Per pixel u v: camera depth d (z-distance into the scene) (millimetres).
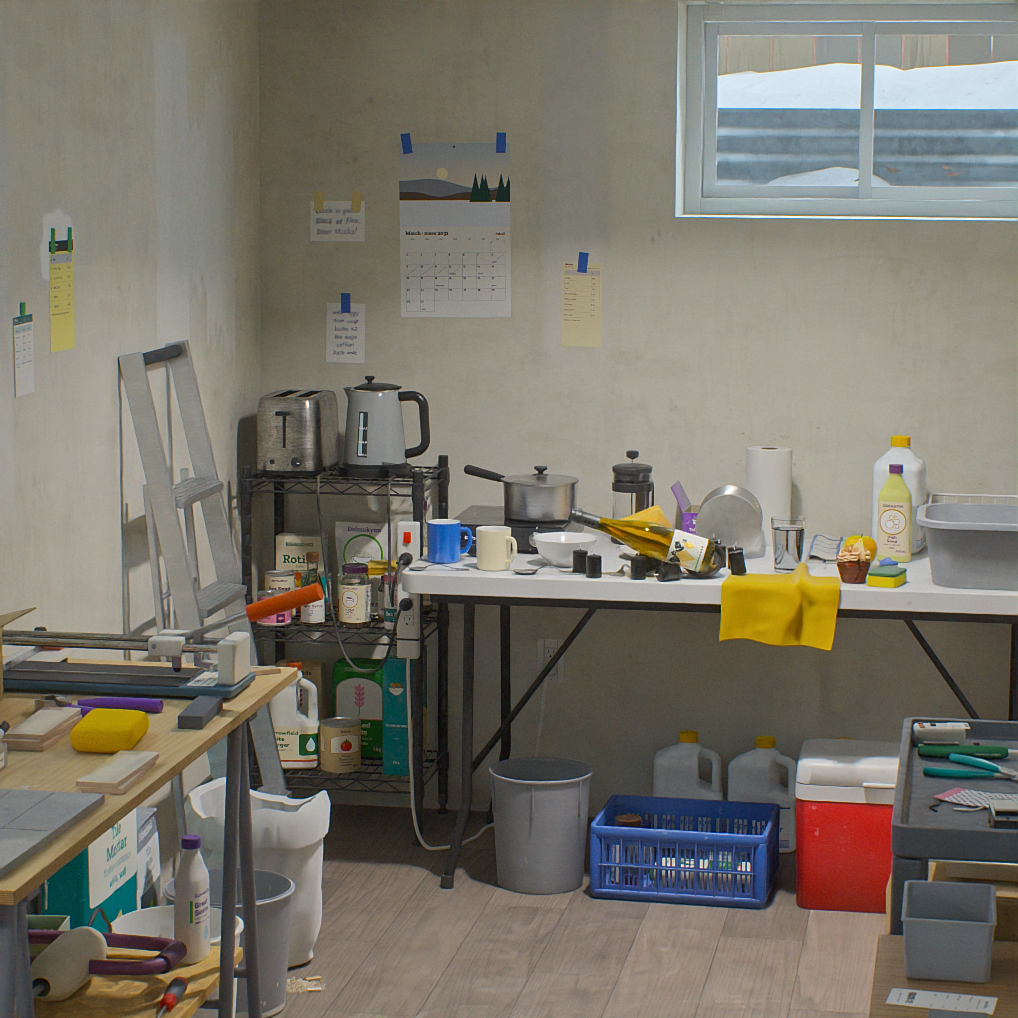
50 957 4272
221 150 6257
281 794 5915
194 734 4059
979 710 6473
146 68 5674
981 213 6502
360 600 6377
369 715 6605
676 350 6479
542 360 6540
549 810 5955
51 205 5115
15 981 3436
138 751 3871
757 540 6127
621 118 6423
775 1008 5228
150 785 3752
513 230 6507
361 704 6606
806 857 5875
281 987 5176
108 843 5148
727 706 6582
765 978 5412
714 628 6560
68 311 5227
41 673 4390
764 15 6526
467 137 6495
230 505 6425
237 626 5924
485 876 6142
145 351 5726
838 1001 5272
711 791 6415
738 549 5967
